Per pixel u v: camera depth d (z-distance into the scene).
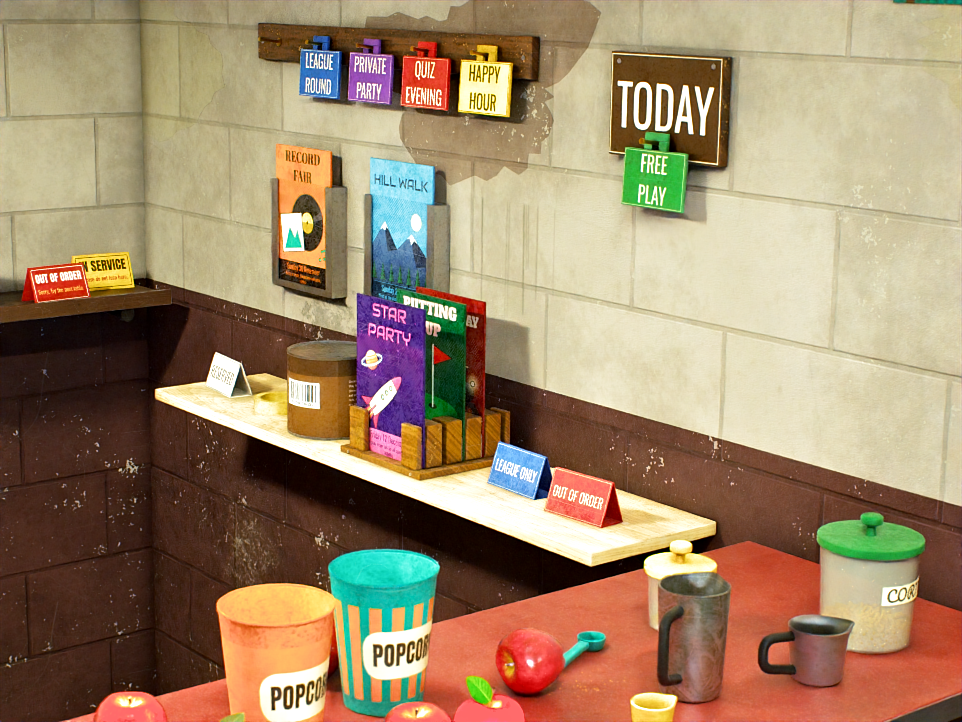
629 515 2.740
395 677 1.962
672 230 2.718
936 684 2.092
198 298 3.882
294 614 1.924
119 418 4.078
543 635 2.032
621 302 2.826
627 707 2.012
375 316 2.989
